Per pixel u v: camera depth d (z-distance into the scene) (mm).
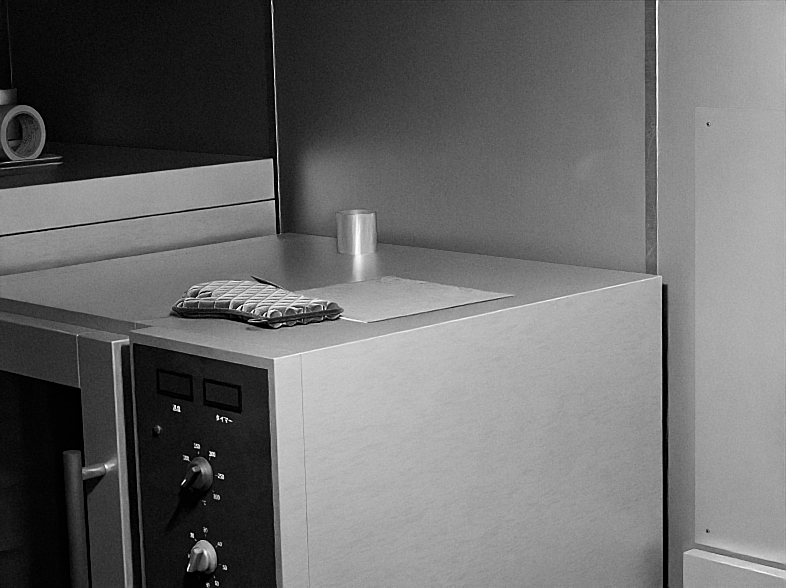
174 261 3122
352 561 2416
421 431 2484
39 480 3007
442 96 3172
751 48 2706
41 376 2670
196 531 2446
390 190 3297
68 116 3987
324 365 2344
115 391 2543
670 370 2897
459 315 2542
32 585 3018
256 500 2344
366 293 2731
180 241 3317
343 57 3337
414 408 2470
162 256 3185
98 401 2573
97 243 3188
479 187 3139
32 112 3327
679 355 2881
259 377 2305
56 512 3037
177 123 3715
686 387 2879
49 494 3024
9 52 4113
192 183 3323
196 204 3334
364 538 2427
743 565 2806
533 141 3037
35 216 3092
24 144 3365
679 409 2895
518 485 2640
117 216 3212
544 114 3011
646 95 2853
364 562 2432
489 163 3114
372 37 3276
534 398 2645
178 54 3681
